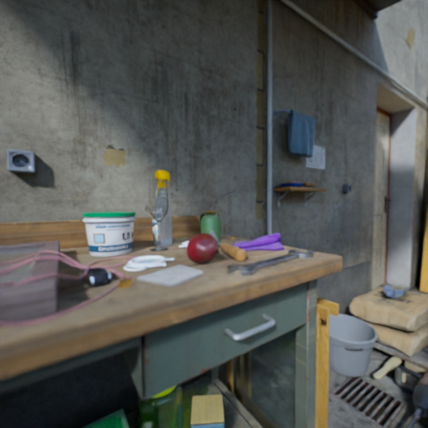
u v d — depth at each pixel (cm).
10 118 69.0
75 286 39.9
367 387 124.6
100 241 61.5
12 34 68.5
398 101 242.0
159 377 37.4
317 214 158.9
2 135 68.1
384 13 203.9
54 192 75.7
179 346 39.2
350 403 114.8
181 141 100.2
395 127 273.4
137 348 37.5
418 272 279.2
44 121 73.5
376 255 269.0
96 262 55.5
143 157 91.3
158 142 94.5
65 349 26.6
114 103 84.7
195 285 39.6
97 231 61.1
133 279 43.1
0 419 69.6
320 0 151.4
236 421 82.2
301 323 58.1
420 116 264.9
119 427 69.2
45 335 25.5
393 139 275.5
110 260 58.2
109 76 83.4
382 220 273.0
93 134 81.3
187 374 40.3
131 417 84.1
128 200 88.8
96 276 39.1
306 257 58.8
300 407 62.6
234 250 56.8
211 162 109.2
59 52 75.0
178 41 97.6
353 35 176.2
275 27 129.3
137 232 87.2
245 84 118.9
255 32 121.3
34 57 71.5
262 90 125.7
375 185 261.1
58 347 26.2
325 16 155.2
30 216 72.5
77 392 80.8
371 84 195.5
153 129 93.1
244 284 41.7
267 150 126.7
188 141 102.0
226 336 44.8
